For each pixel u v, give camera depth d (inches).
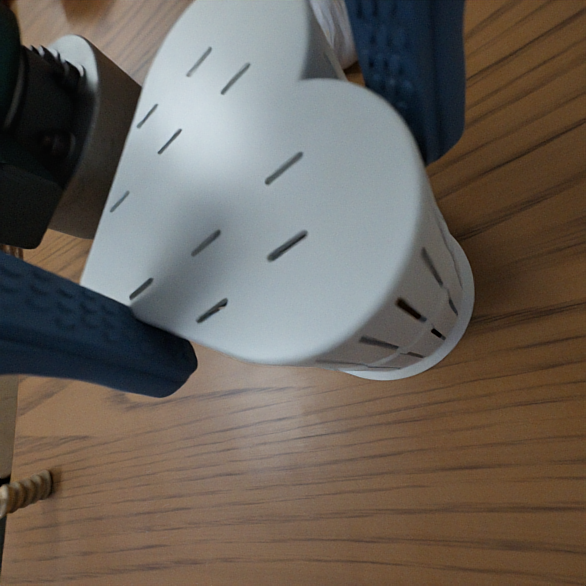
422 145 2.44
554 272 4.25
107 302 2.55
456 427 4.53
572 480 3.89
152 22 10.52
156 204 2.81
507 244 4.56
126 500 7.72
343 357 2.20
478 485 4.31
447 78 2.07
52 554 8.77
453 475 4.47
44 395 10.41
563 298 4.17
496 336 4.46
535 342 4.24
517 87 4.83
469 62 5.24
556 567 3.87
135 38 10.94
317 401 5.65
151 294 2.65
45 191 5.96
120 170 3.20
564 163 4.40
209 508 6.47
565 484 3.92
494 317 4.50
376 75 2.29
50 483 9.30
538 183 4.50
